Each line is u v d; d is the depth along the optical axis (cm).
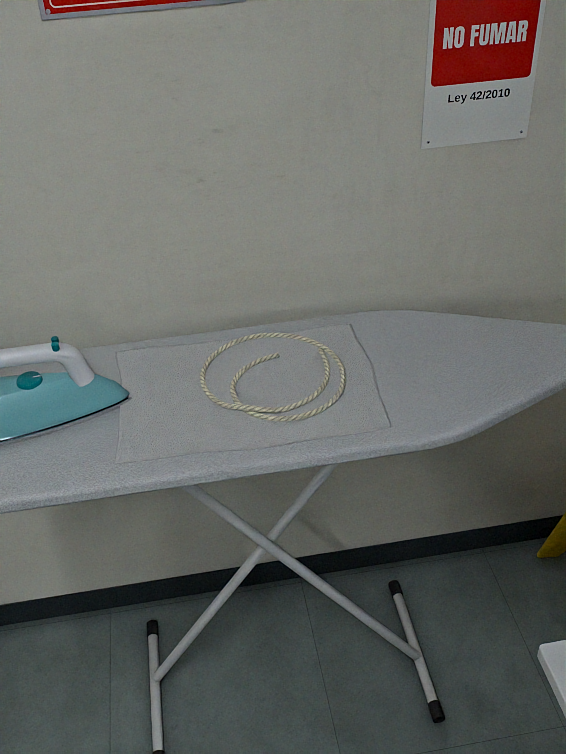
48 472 128.0
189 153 143.3
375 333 153.2
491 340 149.9
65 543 196.7
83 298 157.3
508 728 183.1
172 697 192.6
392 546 216.6
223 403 137.6
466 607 208.5
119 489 125.8
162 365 148.3
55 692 195.0
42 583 203.9
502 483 209.2
